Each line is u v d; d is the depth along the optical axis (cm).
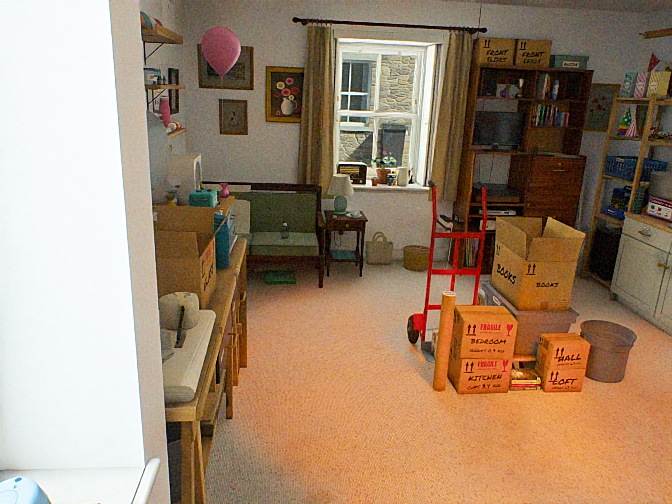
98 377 108.1
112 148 95.2
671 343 388.9
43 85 91.2
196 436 167.8
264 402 295.3
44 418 109.7
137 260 107.6
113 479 110.9
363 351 357.8
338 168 528.0
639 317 433.6
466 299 456.4
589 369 332.8
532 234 363.2
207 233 212.1
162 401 131.4
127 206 100.3
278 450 256.7
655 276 409.4
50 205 97.2
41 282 101.3
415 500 228.8
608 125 479.6
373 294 458.9
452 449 262.7
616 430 283.4
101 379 108.3
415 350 362.2
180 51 470.9
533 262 318.3
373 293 461.2
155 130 247.8
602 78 518.1
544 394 314.9
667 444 273.5
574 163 490.4
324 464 248.5
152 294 120.1
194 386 140.5
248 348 355.3
